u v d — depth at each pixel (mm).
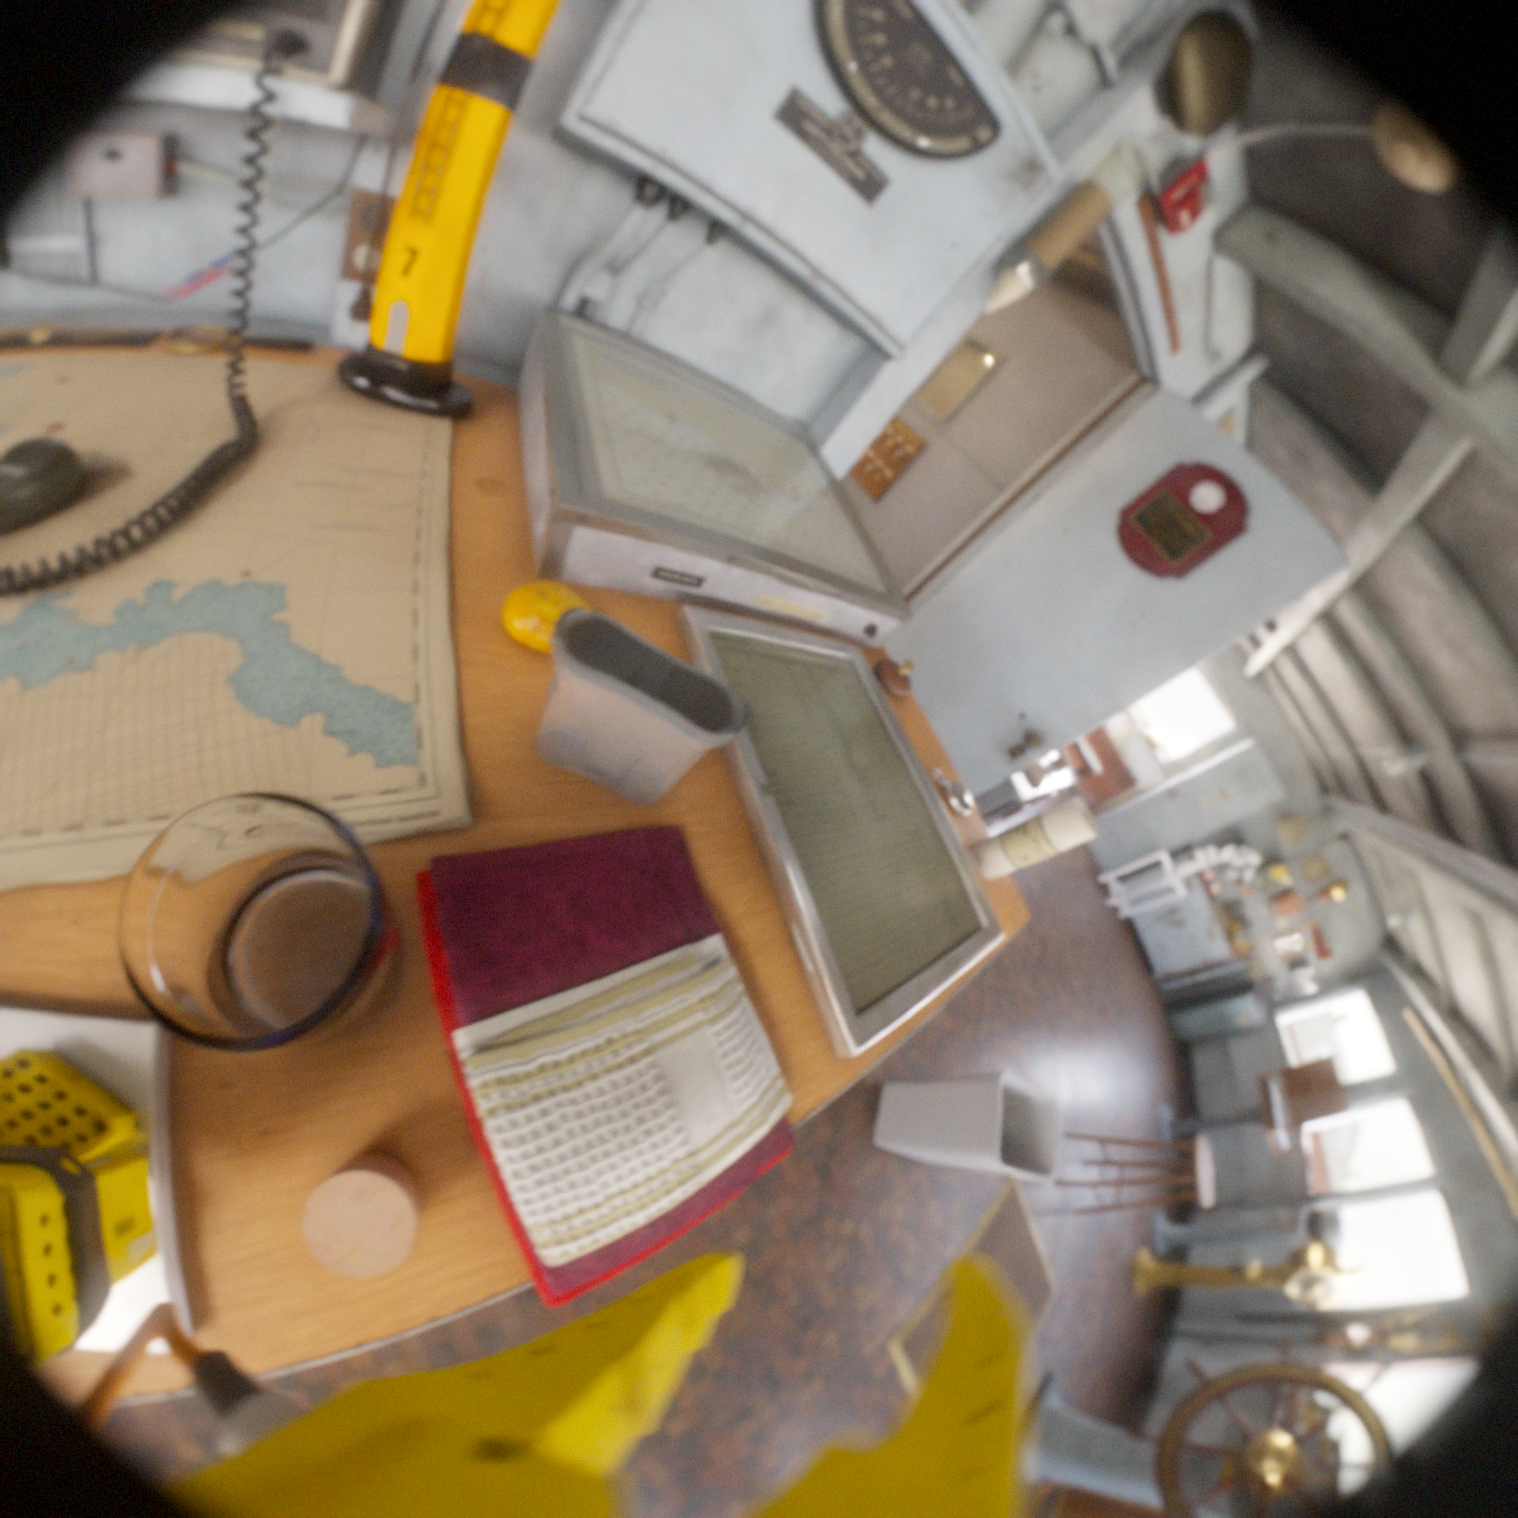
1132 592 1055
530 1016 182
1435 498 454
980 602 1430
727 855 338
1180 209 368
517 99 160
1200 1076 3076
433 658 269
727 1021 230
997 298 539
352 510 277
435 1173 148
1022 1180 1513
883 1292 988
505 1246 144
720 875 325
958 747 1549
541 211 357
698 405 558
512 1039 170
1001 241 417
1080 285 978
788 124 258
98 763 119
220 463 201
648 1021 207
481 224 343
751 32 158
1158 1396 958
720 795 364
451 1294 120
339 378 324
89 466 135
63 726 109
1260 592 793
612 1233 150
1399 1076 1519
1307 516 660
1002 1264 1229
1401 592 782
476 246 367
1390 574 796
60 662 112
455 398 394
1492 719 551
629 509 358
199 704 165
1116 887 3861
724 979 252
